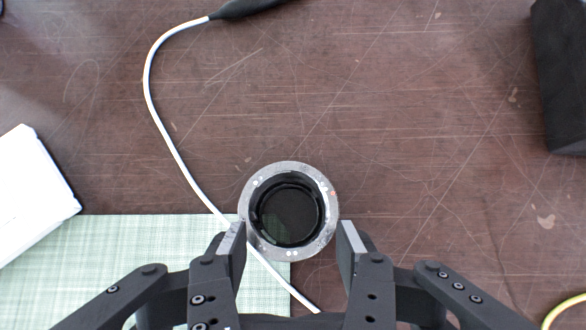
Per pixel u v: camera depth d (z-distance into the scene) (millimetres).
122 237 210
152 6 261
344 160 220
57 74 247
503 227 205
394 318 72
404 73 237
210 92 238
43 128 235
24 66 250
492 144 220
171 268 203
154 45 247
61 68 248
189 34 253
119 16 259
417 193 213
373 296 82
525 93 229
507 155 217
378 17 251
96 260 206
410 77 236
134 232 210
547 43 220
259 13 256
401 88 234
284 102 234
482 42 242
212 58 246
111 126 233
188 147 227
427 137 223
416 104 230
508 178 213
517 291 194
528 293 194
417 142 222
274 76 240
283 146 225
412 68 238
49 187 211
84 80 245
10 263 208
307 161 221
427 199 211
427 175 216
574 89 194
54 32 257
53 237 211
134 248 208
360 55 242
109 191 220
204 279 98
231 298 80
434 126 225
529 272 197
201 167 223
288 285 197
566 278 196
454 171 216
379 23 249
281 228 208
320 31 249
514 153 218
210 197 217
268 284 199
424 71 237
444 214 208
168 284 103
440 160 218
